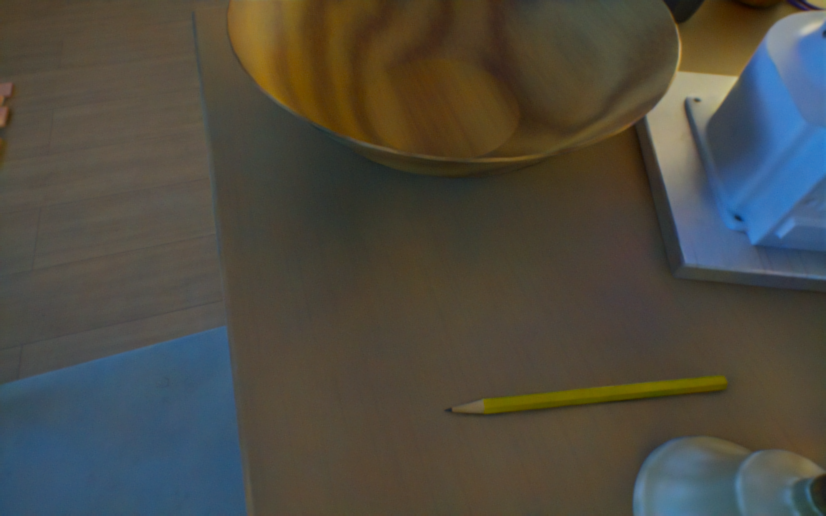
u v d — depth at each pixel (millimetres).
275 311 292
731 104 332
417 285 305
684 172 346
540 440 256
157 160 1364
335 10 396
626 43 350
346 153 366
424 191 348
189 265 1179
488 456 251
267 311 291
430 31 425
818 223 288
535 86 394
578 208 345
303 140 372
